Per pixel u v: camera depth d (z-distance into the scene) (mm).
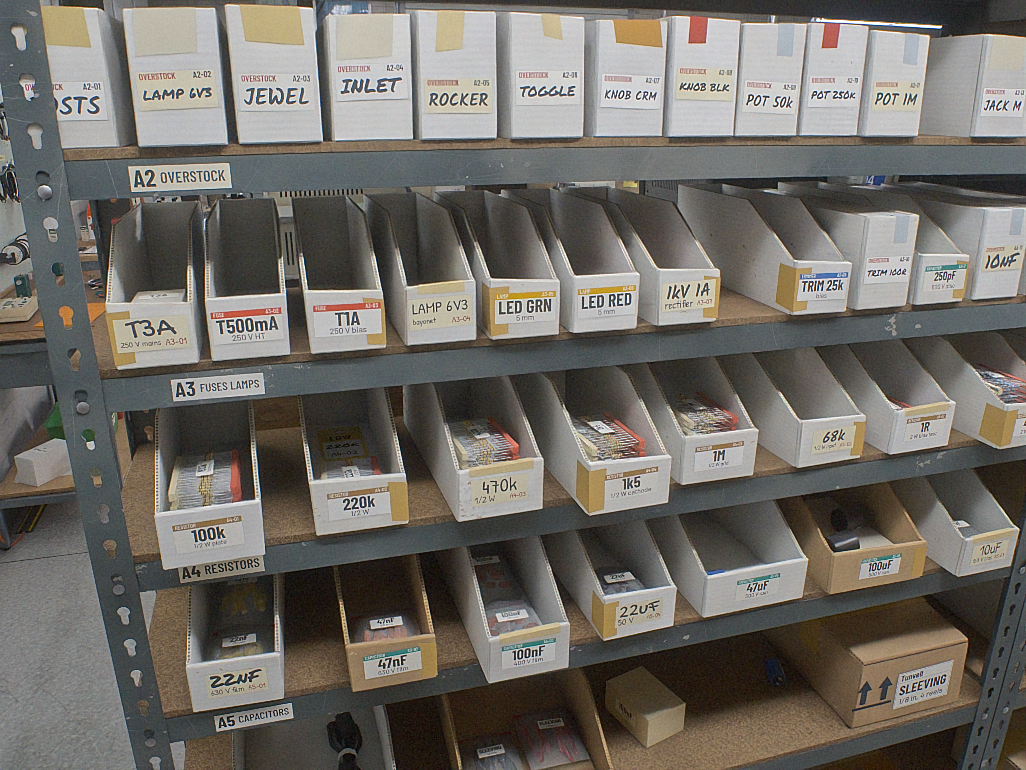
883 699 1177
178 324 717
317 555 835
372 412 1041
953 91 910
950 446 1039
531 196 1067
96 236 920
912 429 998
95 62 641
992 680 1220
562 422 898
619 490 858
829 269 886
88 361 710
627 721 1182
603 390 1009
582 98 757
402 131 725
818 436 960
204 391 749
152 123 661
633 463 853
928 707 1214
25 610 2817
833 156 855
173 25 642
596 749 1096
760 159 832
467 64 719
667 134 795
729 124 805
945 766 1543
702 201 1064
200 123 671
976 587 1394
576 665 978
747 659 1336
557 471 935
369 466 966
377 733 1175
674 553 1064
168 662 921
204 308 859
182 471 815
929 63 939
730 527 1194
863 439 985
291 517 855
